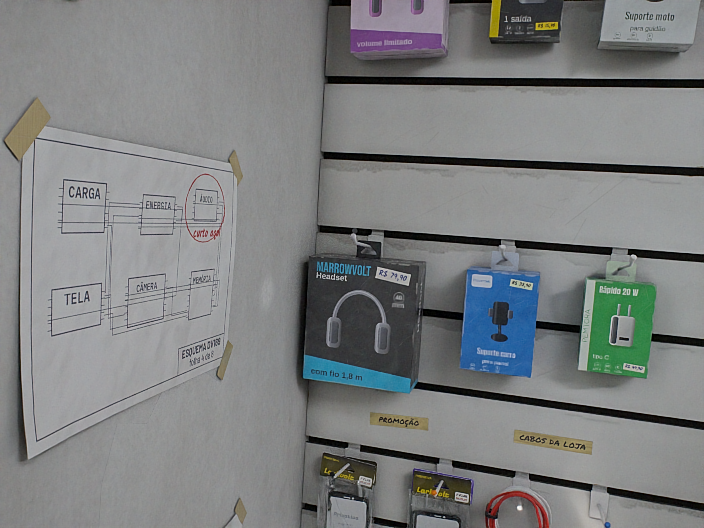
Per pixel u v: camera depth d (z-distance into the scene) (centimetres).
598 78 83.3
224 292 68.5
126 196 51.0
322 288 88.9
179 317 60.5
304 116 87.1
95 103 47.0
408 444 94.6
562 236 86.2
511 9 81.4
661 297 83.6
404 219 91.8
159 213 55.6
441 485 89.5
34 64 41.2
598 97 83.5
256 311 77.5
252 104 71.6
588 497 88.3
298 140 85.8
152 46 53.0
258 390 80.2
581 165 86.4
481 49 86.9
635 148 82.8
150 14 52.4
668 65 81.0
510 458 90.7
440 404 92.8
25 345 42.0
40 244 42.8
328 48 92.7
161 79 54.6
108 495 52.5
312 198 92.9
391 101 90.9
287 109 81.3
